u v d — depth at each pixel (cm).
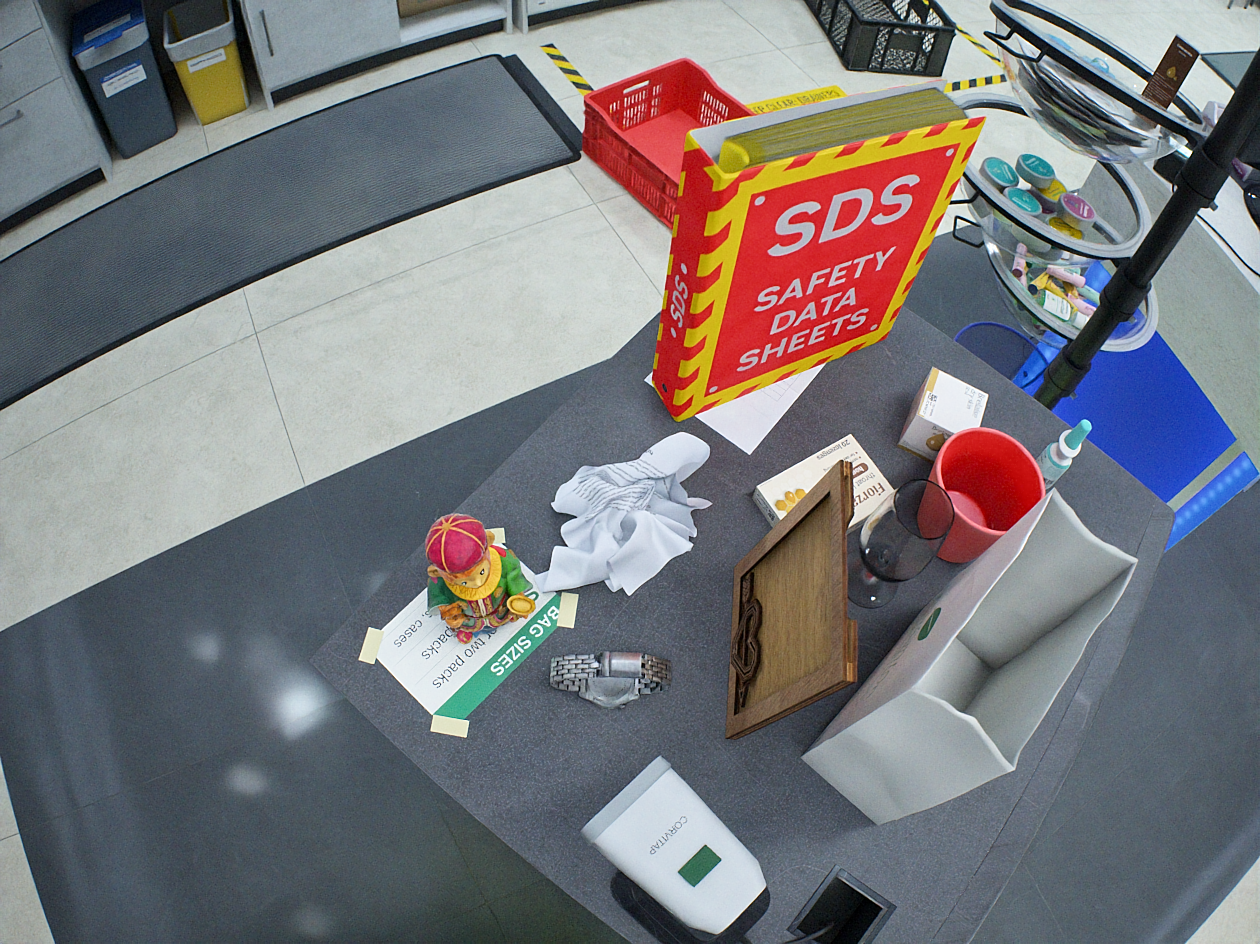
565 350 206.6
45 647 161.2
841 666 49.5
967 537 68.2
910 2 284.2
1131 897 146.5
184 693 160.4
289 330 206.1
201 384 197.2
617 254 222.5
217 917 138.4
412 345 205.3
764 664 63.7
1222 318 107.2
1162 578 185.2
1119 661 71.3
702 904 44.8
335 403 196.3
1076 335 107.6
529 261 219.9
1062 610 57.5
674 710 67.6
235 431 191.3
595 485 71.1
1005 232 239.1
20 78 179.9
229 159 237.3
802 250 64.8
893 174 61.1
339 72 255.8
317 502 183.8
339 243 220.6
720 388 78.4
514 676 68.2
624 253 222.8
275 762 155.6
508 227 225.6
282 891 142.9
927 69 275.9
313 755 157.1
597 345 207.8
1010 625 63.4
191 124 247.7
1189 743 164.1
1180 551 189.1
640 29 278.3
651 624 71.0
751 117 56.6
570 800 63.6
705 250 60.0
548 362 204.6
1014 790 64.8
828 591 55.3
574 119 249.8
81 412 191.5
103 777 149.1
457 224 225.5
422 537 181.4
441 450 191.7
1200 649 175.9
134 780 149.8
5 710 152.6
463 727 65.8
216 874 142.8
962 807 64.1
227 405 194.6
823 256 66.9
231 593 172.1
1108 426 172.8
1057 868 150.9
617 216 229.5
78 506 178.9
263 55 228.0
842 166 57.4
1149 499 79.6
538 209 229.4
